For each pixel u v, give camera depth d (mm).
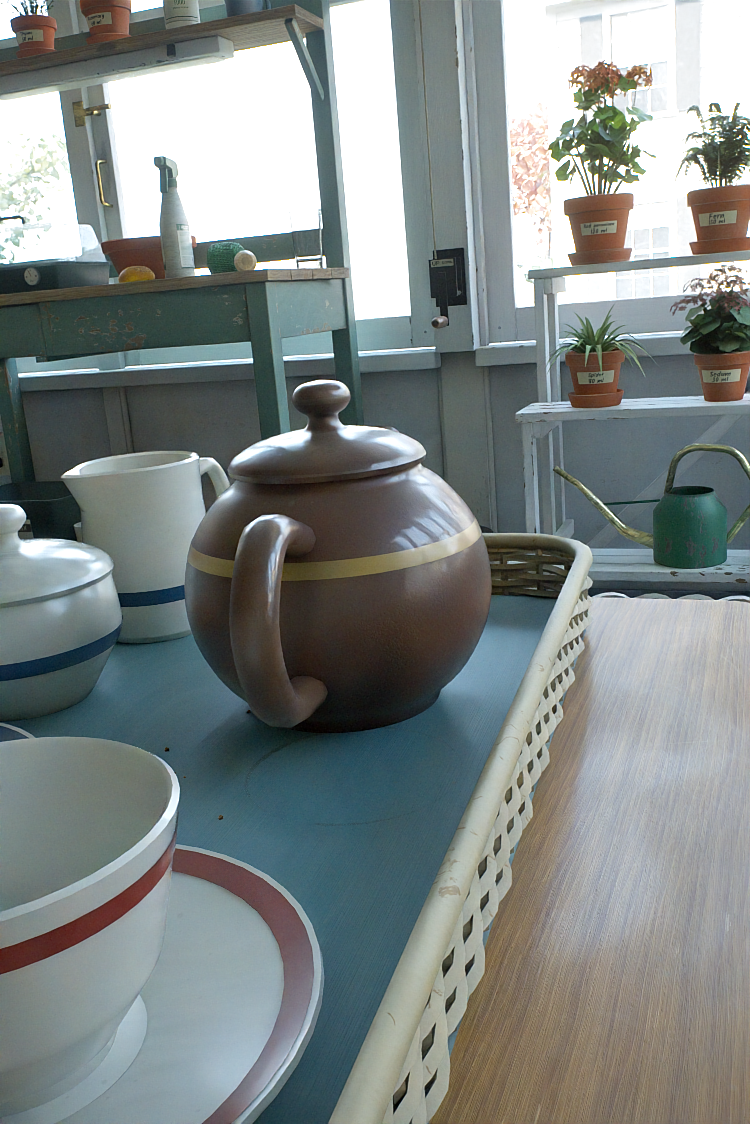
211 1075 220
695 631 520
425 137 2200
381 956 273
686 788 364
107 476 521
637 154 1973
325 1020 250
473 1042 250
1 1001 196
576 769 385
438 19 2129
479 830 264
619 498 2318
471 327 2272
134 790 256
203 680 487
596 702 444
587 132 1993
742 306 1857
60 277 2264
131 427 2712
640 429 2263
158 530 532
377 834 334
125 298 2041
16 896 266
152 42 2150
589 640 520
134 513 528
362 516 385
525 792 329
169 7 2172
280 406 1990
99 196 2541
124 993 218
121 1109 216
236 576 335
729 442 2207
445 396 2380
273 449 405
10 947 192
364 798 359
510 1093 233
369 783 370
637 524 2319
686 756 388
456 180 2201
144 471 524
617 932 287
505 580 577
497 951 283
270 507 392
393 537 384
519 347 2247
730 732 404
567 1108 228
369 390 2456
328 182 2245
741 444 2199
